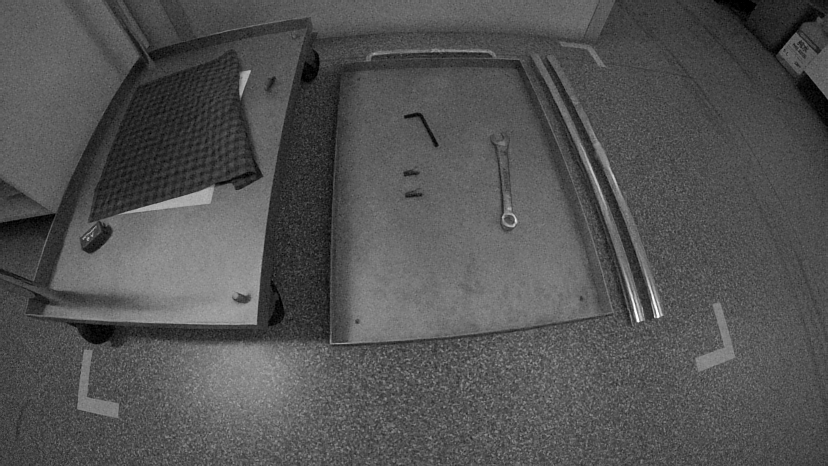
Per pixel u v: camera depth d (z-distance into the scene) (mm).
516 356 429
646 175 576
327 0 662
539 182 556
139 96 504
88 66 465
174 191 401
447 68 694
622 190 557
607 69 733
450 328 444
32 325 409
